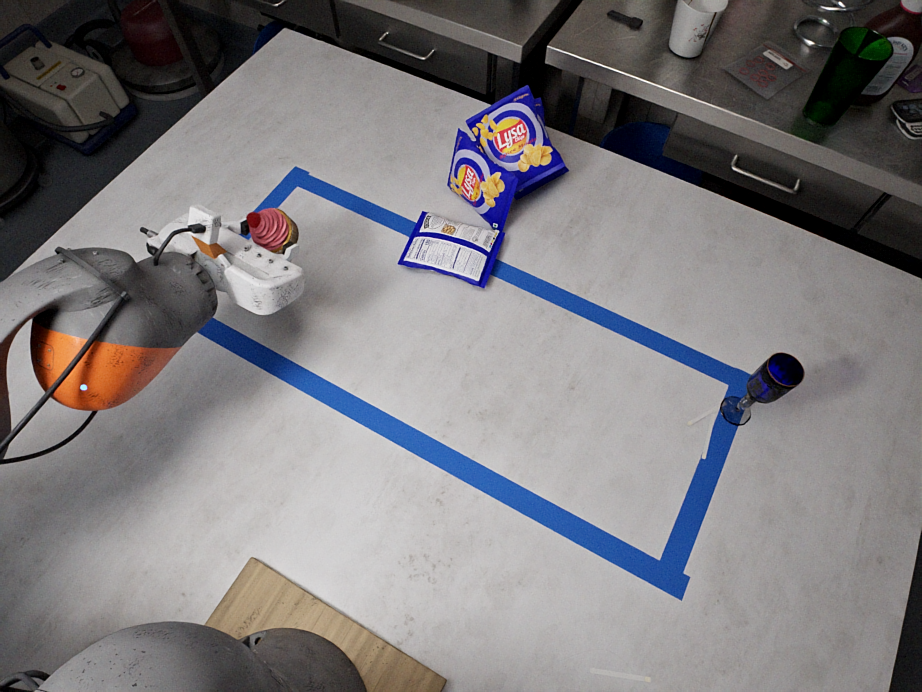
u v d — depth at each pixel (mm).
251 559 784
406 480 854
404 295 1000
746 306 1001
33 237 2003
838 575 800
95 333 560
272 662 606
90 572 786
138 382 622
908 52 945
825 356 958
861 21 1173
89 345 558
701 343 966
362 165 1136
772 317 991
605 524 829
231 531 816
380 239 1053
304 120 1191
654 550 813
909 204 1030
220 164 1133
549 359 948
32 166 2024
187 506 831
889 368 950
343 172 1127
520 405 910
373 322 974
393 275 1018
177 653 380
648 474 863
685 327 979
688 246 1058
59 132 2060
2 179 1912
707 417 906
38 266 555
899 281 1031
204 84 1858
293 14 1411
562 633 763
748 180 1161
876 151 998
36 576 782
